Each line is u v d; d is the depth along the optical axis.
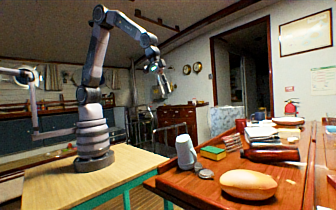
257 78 6.665
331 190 0.427
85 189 0.608
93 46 0.762
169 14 2.138
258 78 6.654
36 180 0.732
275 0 2.044
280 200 0.408
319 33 1.823
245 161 0.658
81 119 0.797
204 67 2.941
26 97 2.577
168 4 1.918
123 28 0.689
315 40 1.851
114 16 0.698
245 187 0.413
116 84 3.603
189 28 2.558
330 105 1.815
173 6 1.970
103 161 0.791
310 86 1.922
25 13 1.723
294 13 1.971
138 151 1.015
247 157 0.696
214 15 2.239
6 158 2.364
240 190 0.417
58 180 0.709
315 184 0.460
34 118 0.693
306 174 0.544
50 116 2.745
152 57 0.651
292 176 0.512
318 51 1.848
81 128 0.786
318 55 1.851
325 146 0.731
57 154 2.511
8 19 1.763
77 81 3.005
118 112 3.430
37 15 1.780
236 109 2.077
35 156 2.543
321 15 1.799
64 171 0.804
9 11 1.658
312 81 1.903
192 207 0.418
